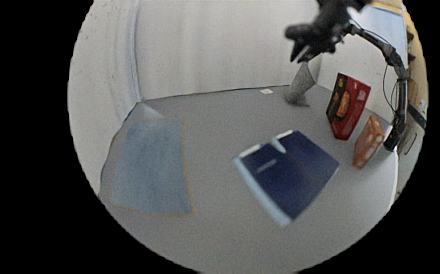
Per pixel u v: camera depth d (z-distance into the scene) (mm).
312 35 182
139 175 121
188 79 528
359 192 95
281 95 644
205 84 575
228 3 451
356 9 78
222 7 450
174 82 498
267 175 194
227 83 636
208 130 323
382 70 387
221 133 318
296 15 651
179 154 218
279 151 258
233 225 96
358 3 71
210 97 542
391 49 126
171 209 91
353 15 484
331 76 875
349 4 78
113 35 139
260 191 161
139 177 116
